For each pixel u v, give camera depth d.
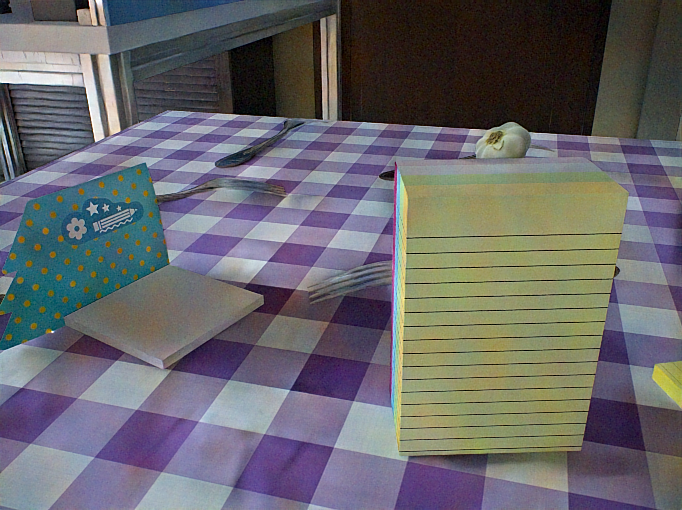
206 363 0.319
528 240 0.221
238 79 2.128
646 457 0.258
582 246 0.222
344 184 0.553
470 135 0.689
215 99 2.123
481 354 0.240
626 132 2.173
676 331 0.341
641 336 0.337
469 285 0.227
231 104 2.111
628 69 2.093
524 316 0.233
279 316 0.358
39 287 0.335
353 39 2.302
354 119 2.423
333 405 0.289
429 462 0.257
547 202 0.215
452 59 2.232
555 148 0.643
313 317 0.357
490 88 2.238
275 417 0.282
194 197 0.528
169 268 0.400
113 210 0.365
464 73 2.241
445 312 0.232
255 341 0.336
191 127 0.730
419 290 0.227
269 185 0.540
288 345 0.332
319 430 0.274
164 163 0.611
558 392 0.248
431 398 0.248
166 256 0.402
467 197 0.213
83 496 0.243
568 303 0.232
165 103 2.180
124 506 0.238
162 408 0.288
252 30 1.228
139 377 0.309
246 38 1.184
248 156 0.618
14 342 0.330
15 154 2.186
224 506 0.238
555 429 0.256
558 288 0.229
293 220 0.482
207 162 0.612
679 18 1.695
